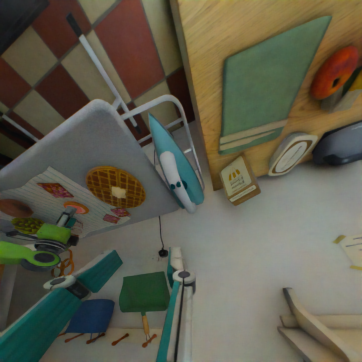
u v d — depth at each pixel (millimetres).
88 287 97
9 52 509
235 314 496
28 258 311
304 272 451
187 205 402
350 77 290
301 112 355
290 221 497
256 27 228
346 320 376
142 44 520
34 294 977
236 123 359
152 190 447
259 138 399
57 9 442
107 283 751
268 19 222
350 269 413
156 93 655
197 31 227
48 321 68
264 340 450
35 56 523
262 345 449
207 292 548
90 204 484
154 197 482
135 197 455
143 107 251
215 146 421
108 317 606
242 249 535
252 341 461
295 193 510
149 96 663
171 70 590
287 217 503
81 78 587
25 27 464
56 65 549
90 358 682
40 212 500
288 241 486
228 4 207
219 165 491
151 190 447
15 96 619
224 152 434
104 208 515
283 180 535
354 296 397
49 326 68
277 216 516
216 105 324
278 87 299
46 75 571
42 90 610
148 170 370
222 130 371
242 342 470
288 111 342
